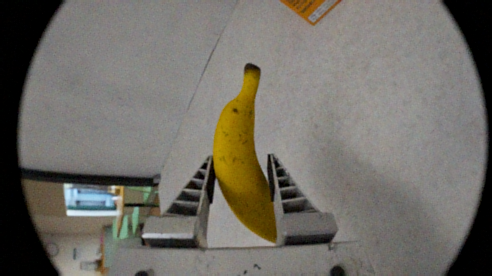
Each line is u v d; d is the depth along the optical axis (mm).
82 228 3928
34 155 601
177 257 85
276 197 124
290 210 121
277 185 125
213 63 600
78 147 662
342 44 268
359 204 225
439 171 168
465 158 152
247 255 87
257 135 389
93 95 562
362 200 223
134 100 627
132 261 83
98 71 526
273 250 88
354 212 228
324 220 100
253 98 137
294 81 331
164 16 500
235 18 530
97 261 3768
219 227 453
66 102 543
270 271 81
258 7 448
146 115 685
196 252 87
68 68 485
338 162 253
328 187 259
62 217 3457
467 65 153
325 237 99
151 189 2608
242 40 483
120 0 434
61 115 562
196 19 534
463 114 156
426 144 180
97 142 677
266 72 393
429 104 181
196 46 593
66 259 3497
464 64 156
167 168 828
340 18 274
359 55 247
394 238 190
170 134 782
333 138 263
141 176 877
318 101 289
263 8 431
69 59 469
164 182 838
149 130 733
